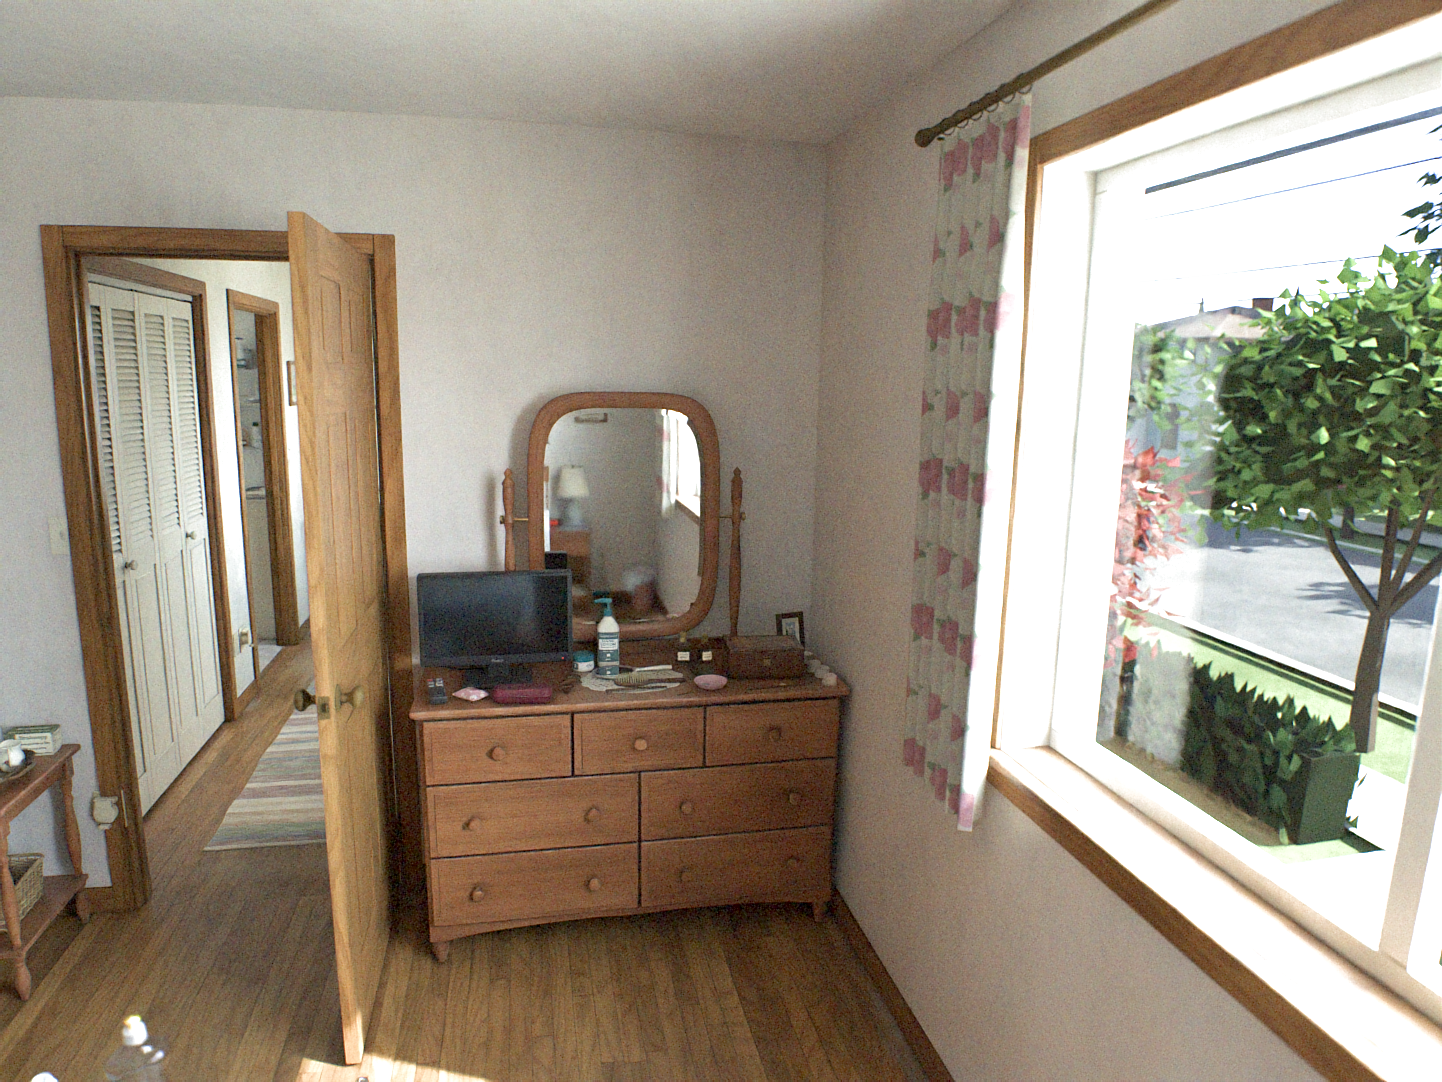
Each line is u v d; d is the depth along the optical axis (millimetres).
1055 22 1607
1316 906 1230
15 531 2552
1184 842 1485
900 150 2295
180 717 3796
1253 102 1228
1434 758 1056
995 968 1896
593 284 2776
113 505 3209
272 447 5362
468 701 2502
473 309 2715
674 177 2770
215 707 4217
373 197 2601
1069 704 1832
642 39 1976
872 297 2506
